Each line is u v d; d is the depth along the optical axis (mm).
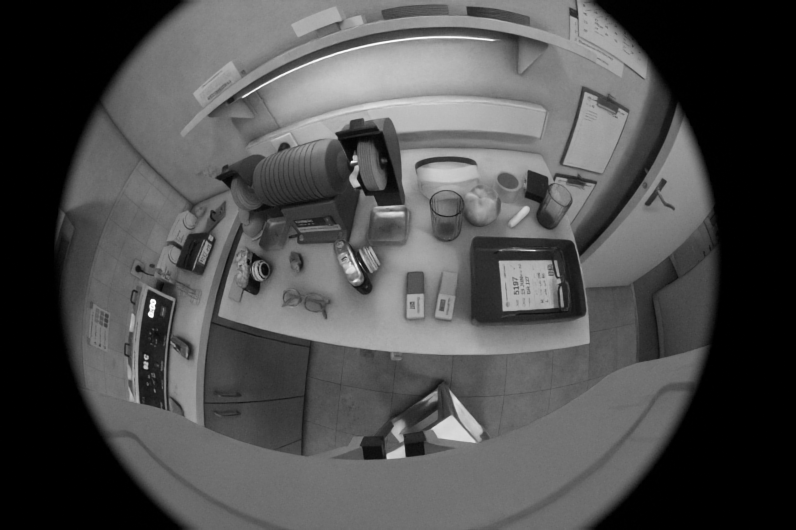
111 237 368
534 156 522
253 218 578
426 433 79
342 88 439
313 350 1358
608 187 511
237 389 666
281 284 525
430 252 472
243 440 596
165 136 439
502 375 1048
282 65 228
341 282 489
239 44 240
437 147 607
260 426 731
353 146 380
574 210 693
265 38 252
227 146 591
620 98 185
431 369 1166
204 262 640
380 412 1114
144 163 502
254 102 444
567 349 980
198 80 291
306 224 513
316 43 197
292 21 224
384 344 415
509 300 385
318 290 494
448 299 397
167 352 546
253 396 747
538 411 880
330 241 531
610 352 840
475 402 1022
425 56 337
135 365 334
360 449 68
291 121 534
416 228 503
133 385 302
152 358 437
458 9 194
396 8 158
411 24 168
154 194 632
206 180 754
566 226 417
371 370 1235
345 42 217
